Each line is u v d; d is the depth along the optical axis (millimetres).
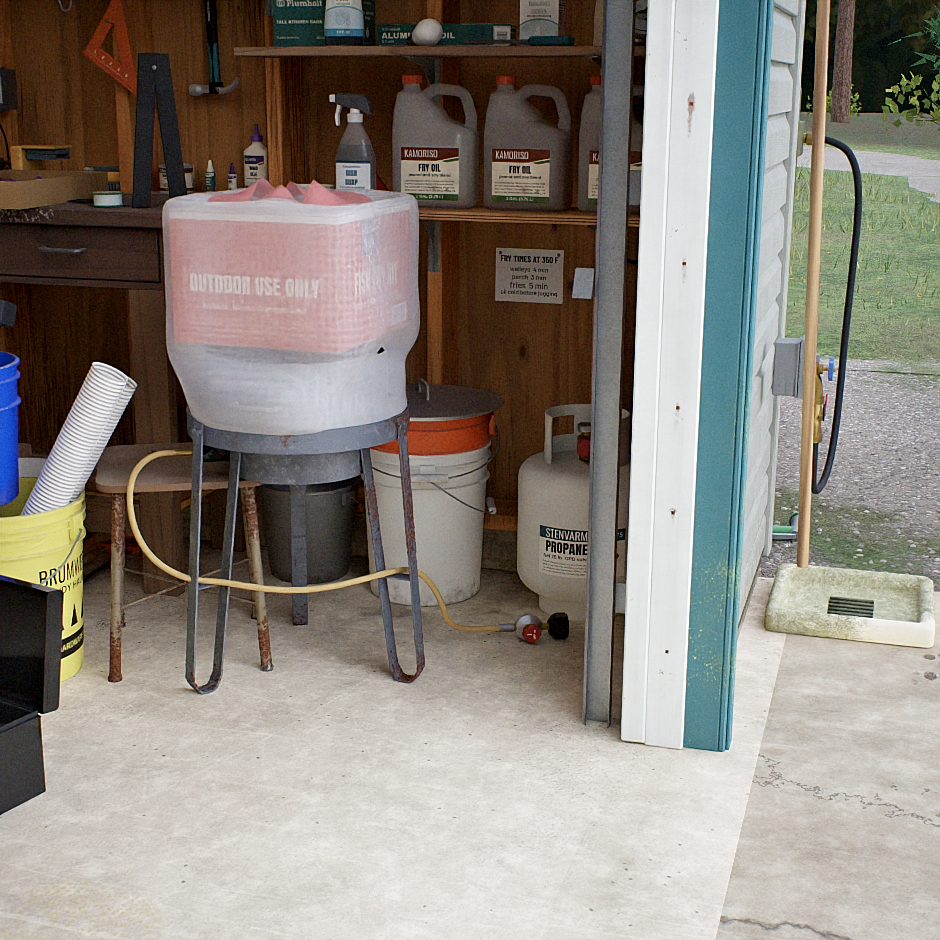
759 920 2118
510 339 3619
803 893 2190
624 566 3230
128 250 3246
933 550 3814
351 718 2782
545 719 2783
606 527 2678
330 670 3009
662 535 2568
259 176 3601
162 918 2113
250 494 2926
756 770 2582
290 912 2131
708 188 2402
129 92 3605
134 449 3125
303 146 3646
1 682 2551
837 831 2373
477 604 3396
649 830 2371
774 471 3483
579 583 3217
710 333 2470
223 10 3625
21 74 3826
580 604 3285
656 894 2184
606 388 2614
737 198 2404
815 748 2669
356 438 2739
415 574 2903
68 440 2805
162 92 3206
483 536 3616
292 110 3564
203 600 3410
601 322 2587
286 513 3459
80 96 3793
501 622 3283
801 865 2268
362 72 3562
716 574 2570
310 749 2651
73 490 2858
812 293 2844
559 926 2100
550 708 2832
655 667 2632
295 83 3564
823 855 2298
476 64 3477
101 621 3265
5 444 2829
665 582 2587
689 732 2658
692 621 2604
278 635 3197
